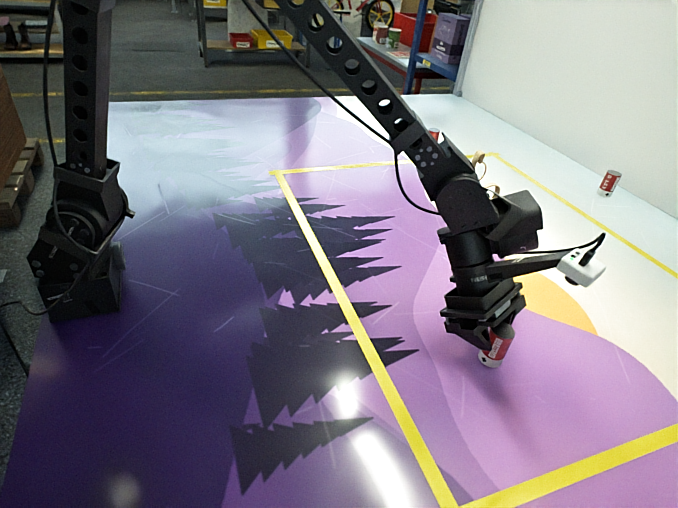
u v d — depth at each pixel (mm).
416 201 976
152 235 786
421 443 506
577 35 1192
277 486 453
